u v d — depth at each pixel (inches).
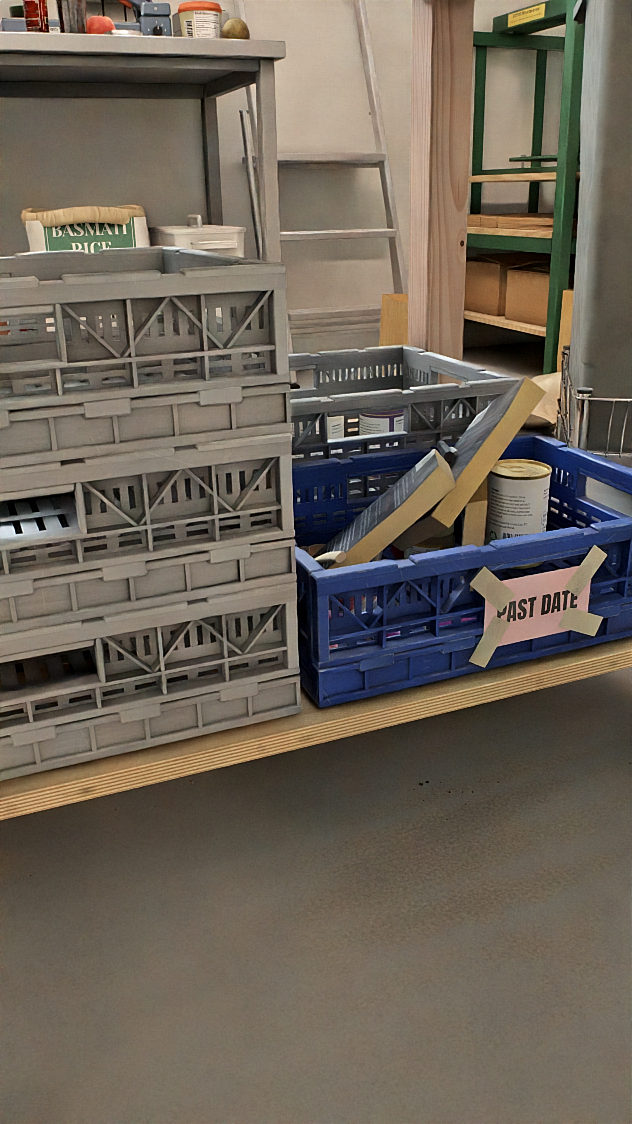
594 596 31.61
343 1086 23.35
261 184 91.67
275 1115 22.62
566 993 25.96
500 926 28.43
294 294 120.89
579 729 38.77
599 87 54.59
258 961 27.31
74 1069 23.92
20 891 30.23
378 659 28.40
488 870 30.82
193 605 25.35
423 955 27.41
